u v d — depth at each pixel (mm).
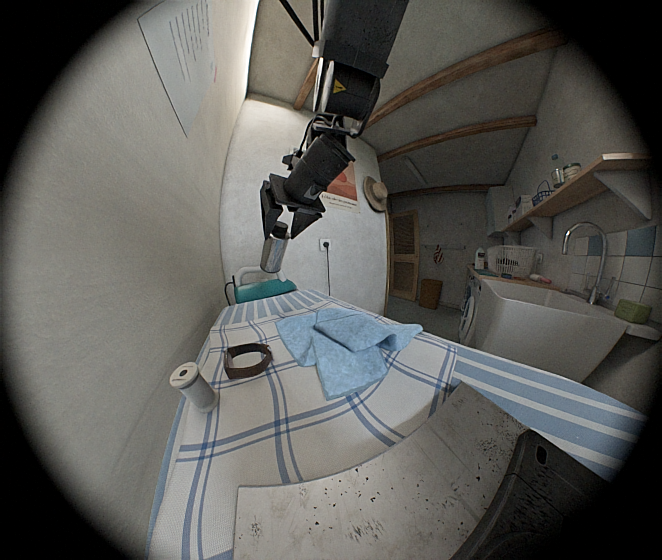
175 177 88
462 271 1539
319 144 95
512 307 172
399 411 67
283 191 147
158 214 75
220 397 70
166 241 105
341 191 789
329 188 730
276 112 359
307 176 129
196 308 199
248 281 559
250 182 457
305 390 101
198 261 235
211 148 175
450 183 1127
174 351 92
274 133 421
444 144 536
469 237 1322
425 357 122
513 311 168
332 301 364
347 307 316
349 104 50
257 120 328
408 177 1392
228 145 301
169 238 113
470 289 998
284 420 66
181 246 154
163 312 91
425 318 1626
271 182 138
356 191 869
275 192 136
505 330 189
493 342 226
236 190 428
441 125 358
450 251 1676
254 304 359
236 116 236
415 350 140
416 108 307
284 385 105
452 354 110
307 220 225
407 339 157
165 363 66
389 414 67
